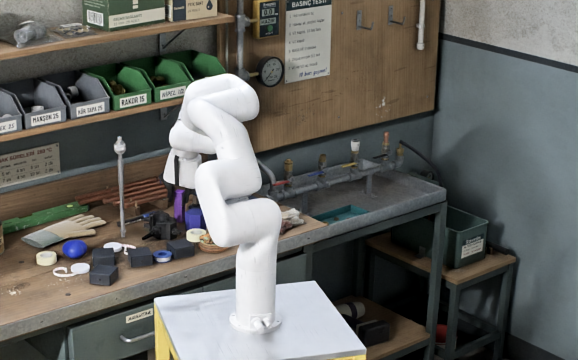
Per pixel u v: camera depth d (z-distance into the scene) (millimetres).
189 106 2606
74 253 2974
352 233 3547
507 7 3891
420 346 3962
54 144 3295
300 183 3917
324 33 3770
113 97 3134
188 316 2678
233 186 2503
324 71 3825
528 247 4079
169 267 2948
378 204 3754
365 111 4014
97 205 3381
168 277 2908
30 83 3162
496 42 3973
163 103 3232
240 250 2568
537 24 3801
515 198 4076
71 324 2814
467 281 3949
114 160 3453
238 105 2615
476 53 4064
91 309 2785
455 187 4315
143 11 3144
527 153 3979
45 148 3280
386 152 3818
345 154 4077
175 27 3174
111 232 3178
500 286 4240
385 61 3998
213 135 2559
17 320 2661
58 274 2896
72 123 3062
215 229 2481
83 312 2772
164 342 2798
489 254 4108
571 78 3738
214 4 3272
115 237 3144
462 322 4455
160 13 3185
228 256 3020
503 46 3951
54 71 3222
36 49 2920
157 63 3393
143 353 3773
